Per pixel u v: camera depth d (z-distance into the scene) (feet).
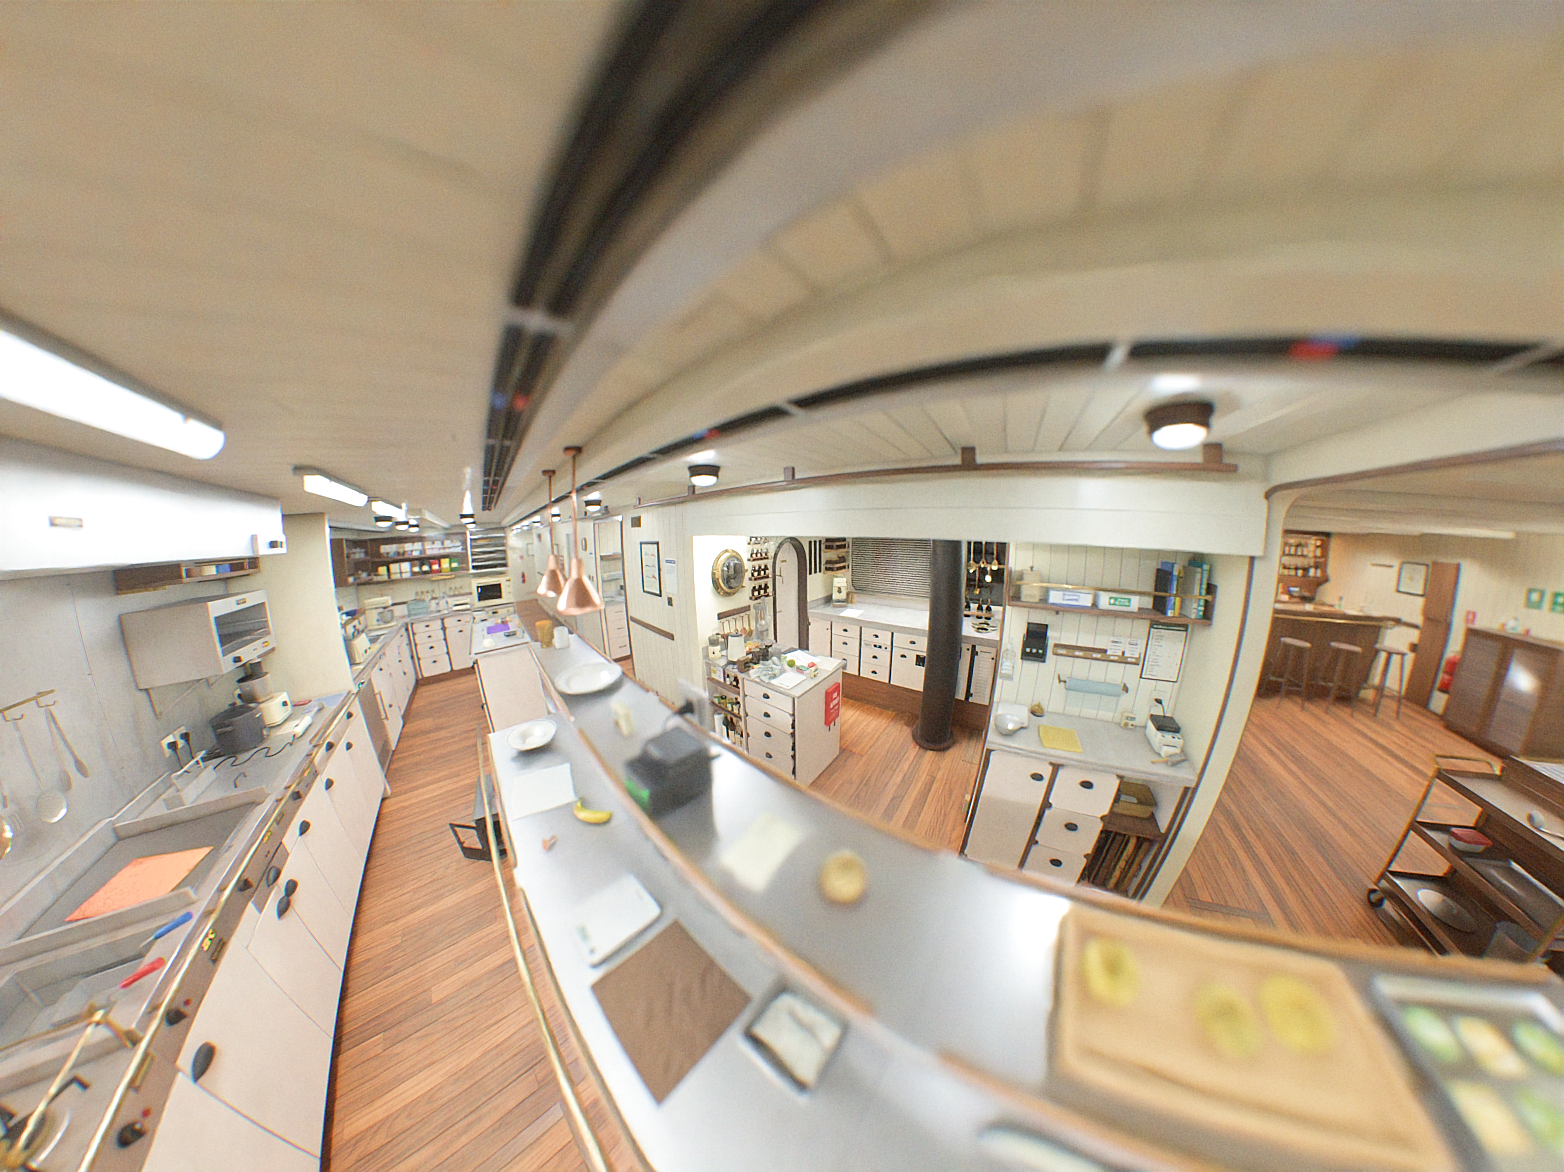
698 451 3.367
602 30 0.217
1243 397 1.025
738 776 2.207
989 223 0.681
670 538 9.044
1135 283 0.528
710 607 8.931
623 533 11.194
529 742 3.977
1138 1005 0.440
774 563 10.967
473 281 0.709
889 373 1.610
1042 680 4.746
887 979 0.846
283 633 2.807
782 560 11.946
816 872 1.416
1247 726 5.153
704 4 0.183
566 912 1.801
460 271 0.645
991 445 3.397
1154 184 0.360
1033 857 3.772
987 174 0.522
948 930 1.007
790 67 0.334
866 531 5.118
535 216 0.498
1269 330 0.412
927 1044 0.588
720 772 2.242
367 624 7.504
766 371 1.440
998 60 0.221
